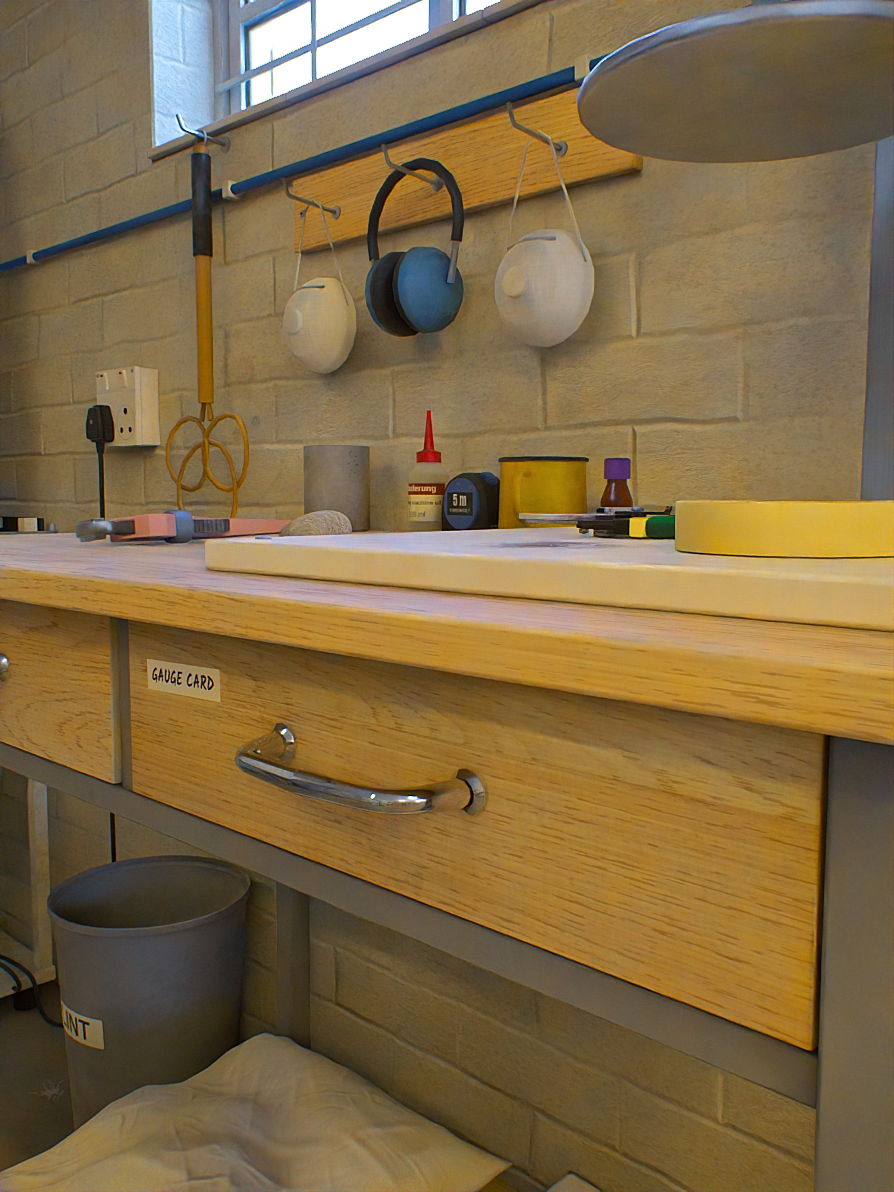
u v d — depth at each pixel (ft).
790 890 1.133
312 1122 3.388
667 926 1.245
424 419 4.035
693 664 1.019
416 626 1.283
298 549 1.800
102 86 5.494
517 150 3.559
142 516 2.854
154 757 2.036
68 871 6.403
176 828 2.023
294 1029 4.439
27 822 6.759
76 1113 4.581
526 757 1.379
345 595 1.506
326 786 1.445
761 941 1.161
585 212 3.456
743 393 3.112
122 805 2.163
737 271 3.099
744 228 3.075
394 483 4.176
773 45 1.720
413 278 3.599
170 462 5.041
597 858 1.310
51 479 6.202
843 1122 1.101
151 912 5.126
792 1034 1.143
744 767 1.160
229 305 4.857
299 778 1.479
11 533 5.853
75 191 5.767
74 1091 4.565
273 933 4.962
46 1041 5.913
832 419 2.933
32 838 6.214
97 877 4.970
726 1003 1.197
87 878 4.935
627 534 2.053
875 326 2.513
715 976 1.205
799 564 1.318
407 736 1.535
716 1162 3.363
